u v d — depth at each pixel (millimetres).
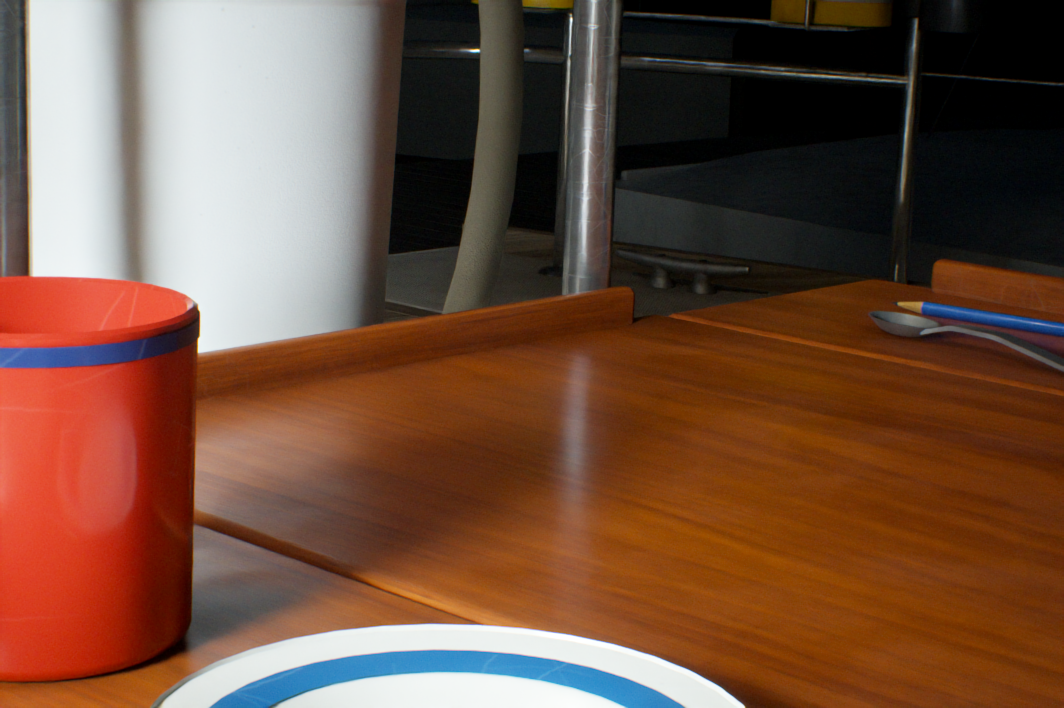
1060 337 1028
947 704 530
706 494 717
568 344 961
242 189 884
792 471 752
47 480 507
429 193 9035
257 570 616
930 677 549
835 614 597
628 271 2920
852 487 733
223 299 893
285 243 899
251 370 840
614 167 1022
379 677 503
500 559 635
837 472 753
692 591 612
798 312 1065
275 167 888
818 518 693
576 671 506
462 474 730
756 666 552
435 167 9961
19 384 500
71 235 890
